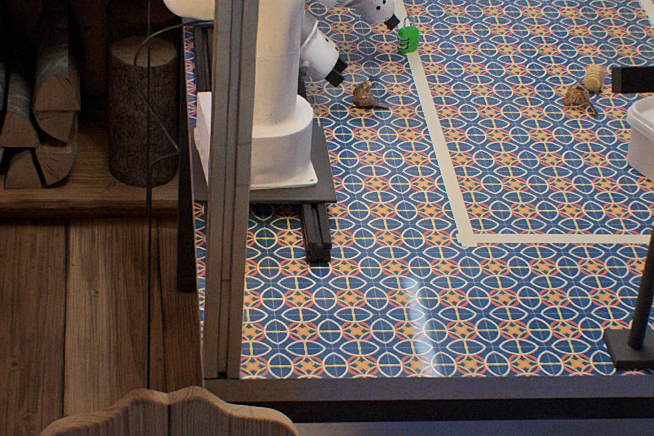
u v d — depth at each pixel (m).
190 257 3.143
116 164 3.340
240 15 1.564
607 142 2.275
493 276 1.998
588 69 2.396
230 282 1.738
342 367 1.836
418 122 2.286
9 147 3.375
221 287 1.746
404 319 1.916
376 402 1.861
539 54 2.474
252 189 2.054
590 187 2.177
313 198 2.047
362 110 2.303
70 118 3.231
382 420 1.877
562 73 2.430
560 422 2.593
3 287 3.167
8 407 2.884
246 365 1.828
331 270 1.986
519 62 2.449
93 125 3.525
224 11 1.550
